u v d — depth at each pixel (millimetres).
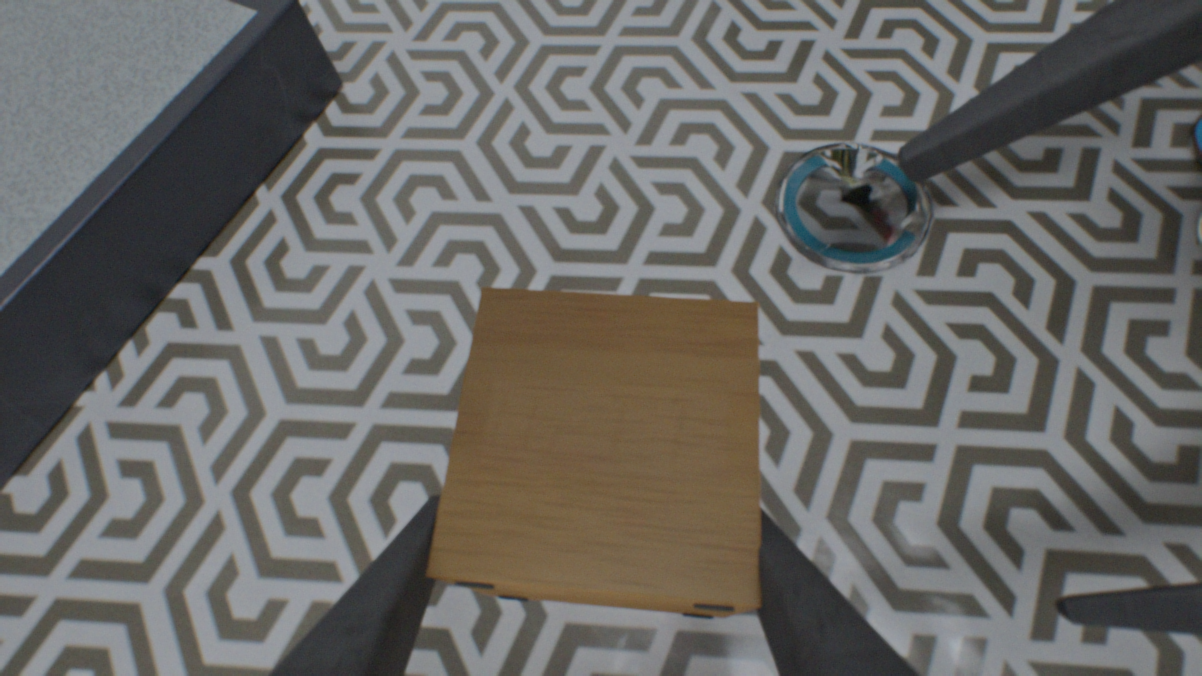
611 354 146
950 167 146
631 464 136
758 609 126
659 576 126
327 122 259
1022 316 210
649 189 238
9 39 226
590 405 141
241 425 208
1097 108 243
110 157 202
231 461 203
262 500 198
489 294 154
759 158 241
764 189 235
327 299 226
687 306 150
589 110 255
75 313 201
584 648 176
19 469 206
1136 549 180
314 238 236
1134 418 195
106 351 215
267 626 183
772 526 134
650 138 248
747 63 261
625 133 249
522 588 138
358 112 261
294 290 228
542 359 147
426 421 205
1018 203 228
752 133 246
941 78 253
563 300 152
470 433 140
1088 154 235
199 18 226
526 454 138
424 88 264
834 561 182
